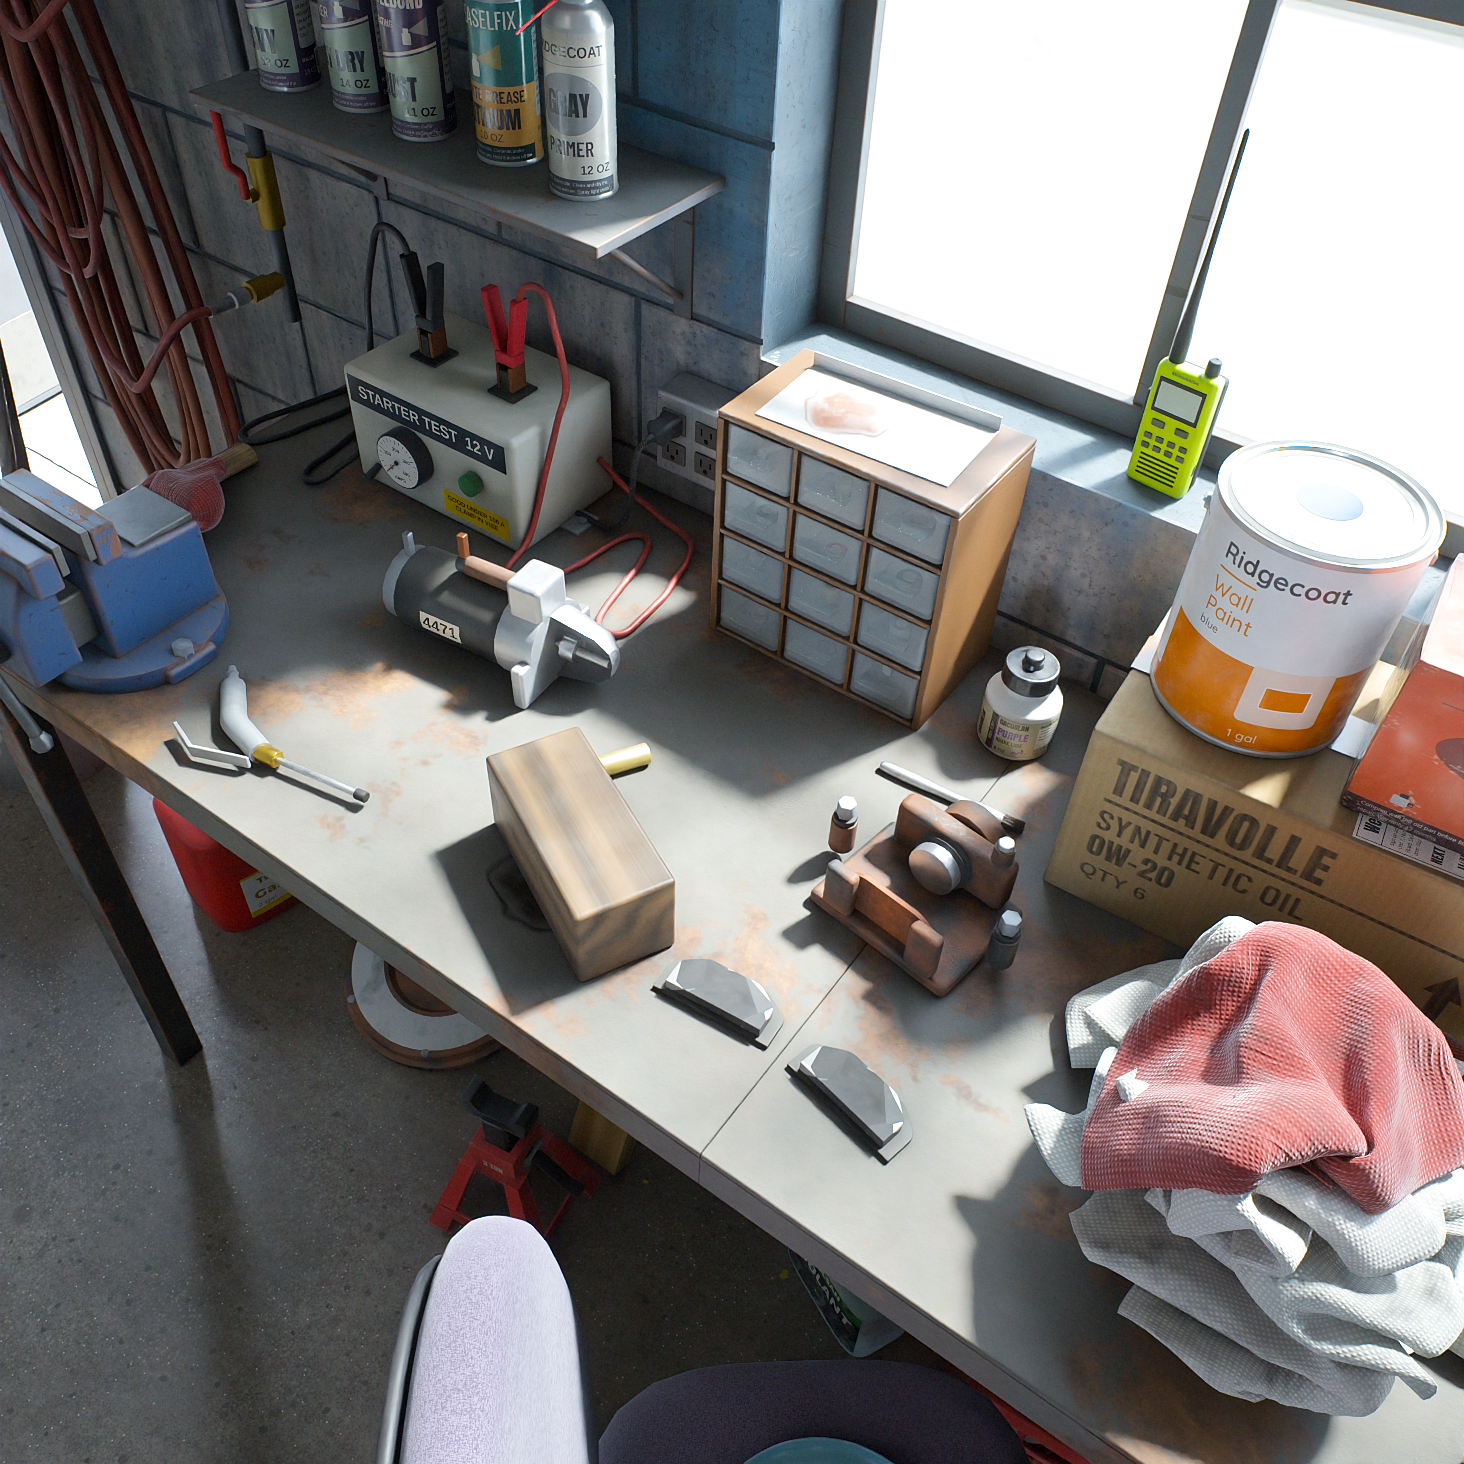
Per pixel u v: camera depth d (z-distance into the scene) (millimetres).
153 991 1896
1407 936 1011
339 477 1596
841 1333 1748
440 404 1443
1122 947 1151
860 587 1261
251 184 1646
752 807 1249
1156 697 1085
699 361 1454
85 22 1676
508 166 1286
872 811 1251
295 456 1623
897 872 1180
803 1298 1818
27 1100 1981
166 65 1710
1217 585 978
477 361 1509
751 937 1144
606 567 1494
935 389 1370
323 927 2221
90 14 1673
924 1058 1067
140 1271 1810
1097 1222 935
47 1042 2050
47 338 2325
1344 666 973
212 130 1733
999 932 1087
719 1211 1901
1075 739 1329
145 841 2336
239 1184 1902
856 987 1112
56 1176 1900
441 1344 833
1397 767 959
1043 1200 986
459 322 1570
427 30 1253
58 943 2179
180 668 1329
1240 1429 879
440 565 1346
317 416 1687
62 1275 1803
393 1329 1769
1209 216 1155
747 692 1359
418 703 1330
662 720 1326
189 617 1375
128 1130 1954
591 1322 1785
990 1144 1016
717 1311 1802
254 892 2159
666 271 1408
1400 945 1020
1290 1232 798
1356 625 943
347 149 1302
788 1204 976
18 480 1257
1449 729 919
